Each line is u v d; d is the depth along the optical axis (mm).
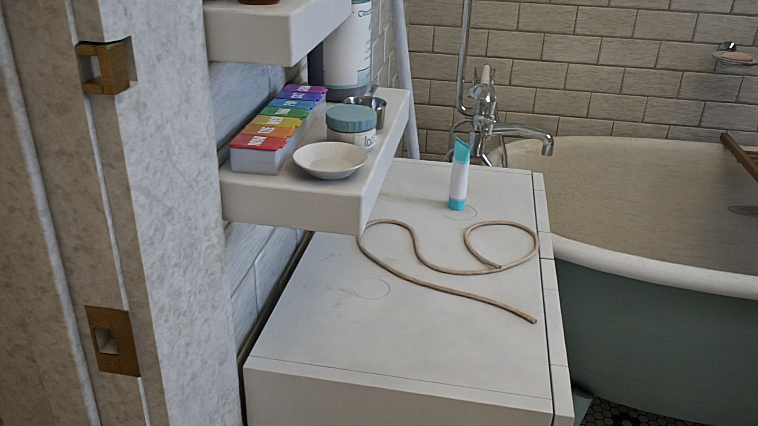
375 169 571
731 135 1806
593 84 1808
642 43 1736
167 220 457
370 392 614
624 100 1813
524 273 793
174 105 449
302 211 535
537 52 1795
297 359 641
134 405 488
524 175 1056
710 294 1219
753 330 1236
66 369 466
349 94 721
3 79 364
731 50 1671
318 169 549
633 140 1779
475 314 716
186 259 496
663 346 1308
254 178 540
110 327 453
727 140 1735
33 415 514
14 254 423
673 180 1802
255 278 703
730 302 1217
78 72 366
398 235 868
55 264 424
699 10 1675
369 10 698
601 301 1309
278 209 538
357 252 826
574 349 1408
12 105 371
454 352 658
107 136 389
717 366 1298
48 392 481
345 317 704
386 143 625
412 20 1814
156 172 434
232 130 586
